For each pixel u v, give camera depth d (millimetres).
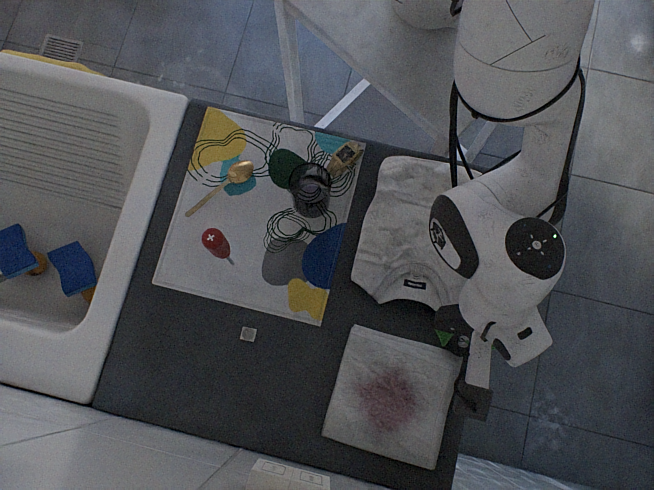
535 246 609
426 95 994
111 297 940
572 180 1911
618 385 1773
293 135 999
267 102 1964
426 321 934
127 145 1079
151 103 1011
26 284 1209
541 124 562
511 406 1759
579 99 571
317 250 957
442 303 922
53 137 1099
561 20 440
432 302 925
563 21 441
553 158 642
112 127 1057
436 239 711
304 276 948
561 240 617
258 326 931
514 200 675
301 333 929
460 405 719
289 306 938
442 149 1024
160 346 924
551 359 1789
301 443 894
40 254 1189
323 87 1976
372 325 933
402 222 939
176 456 721
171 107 1010
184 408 904
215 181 981
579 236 1871
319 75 1985
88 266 1145
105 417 860
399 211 940
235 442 894
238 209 971
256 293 942
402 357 917
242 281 945
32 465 532
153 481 582
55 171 1148
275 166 987
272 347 924
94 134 1073
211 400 907
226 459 782
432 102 991
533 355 711
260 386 912
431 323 934
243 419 901
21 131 1104
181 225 965
